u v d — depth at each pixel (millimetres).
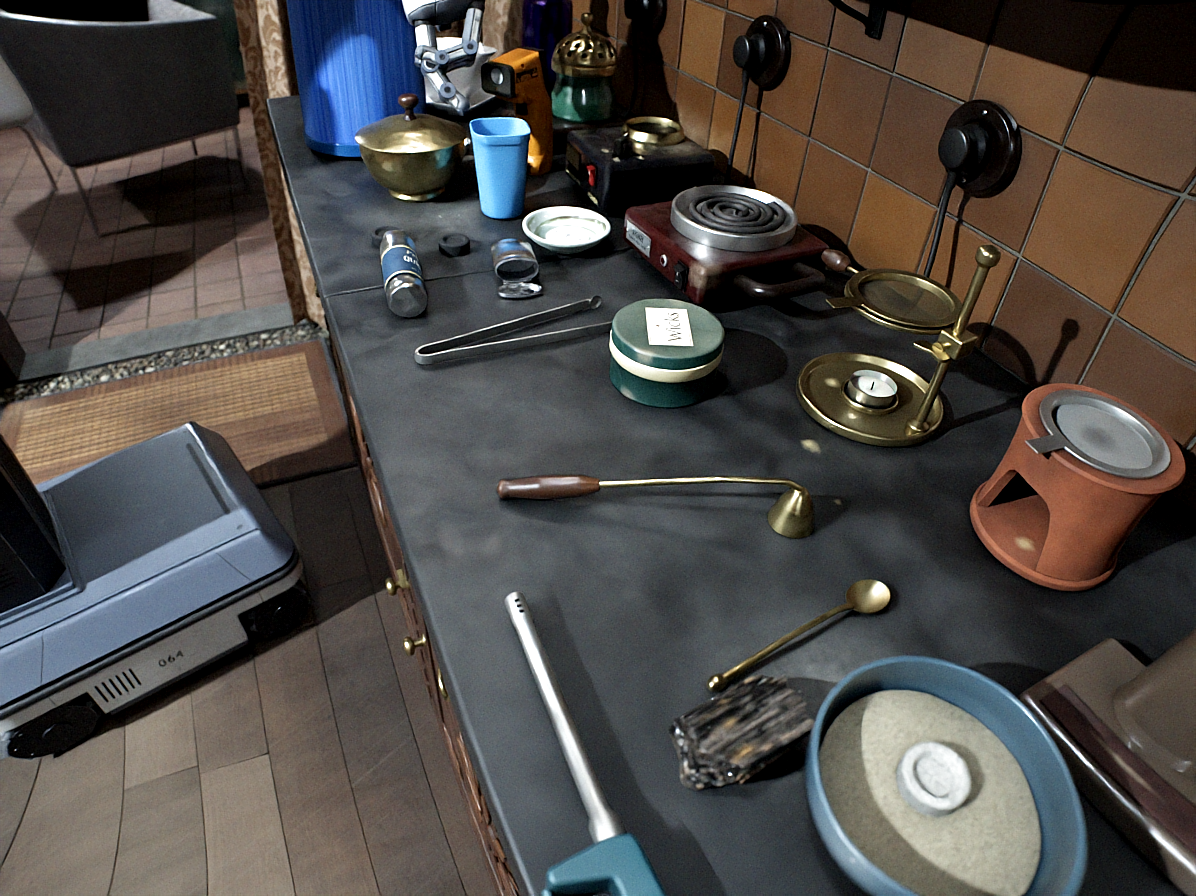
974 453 559
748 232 694
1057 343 595
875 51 691
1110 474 402
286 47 1714
